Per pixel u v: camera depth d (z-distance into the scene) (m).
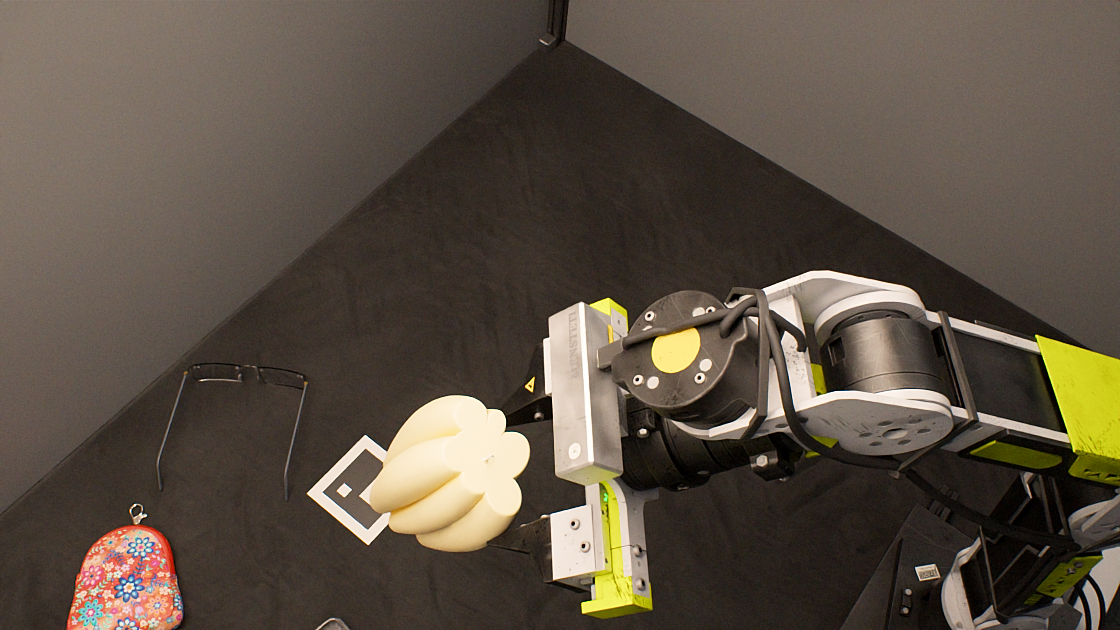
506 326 1.163
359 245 1.210
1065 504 0.641
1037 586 0.702
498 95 1.352
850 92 1.163
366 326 1.152
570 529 0.558
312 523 1.026
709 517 1.057
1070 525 0.638
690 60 1.289
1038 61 0.991
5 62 0.718
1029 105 1.030
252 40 0.917
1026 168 1.083
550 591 1.005
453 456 0.583
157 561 0.970
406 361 1.131
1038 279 1.176
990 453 0.518
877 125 1.171
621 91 1.370
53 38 0.740
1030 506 0.720
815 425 0.480
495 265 1.207
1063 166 1.053
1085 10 0.928
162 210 0.949
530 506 1.051
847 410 0.466
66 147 0.809
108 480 1.036
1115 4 0.907
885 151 1.189
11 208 0.798
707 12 1.216
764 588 1.021
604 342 0.522
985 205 1.151
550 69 1.383
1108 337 1.169
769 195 1.291
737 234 1.255
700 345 0.474
